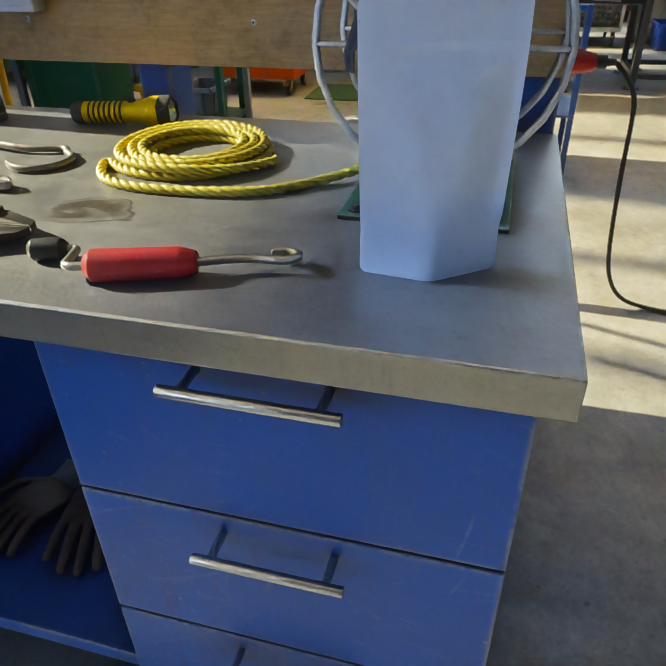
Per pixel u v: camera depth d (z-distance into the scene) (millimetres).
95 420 653
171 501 692
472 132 494
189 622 825
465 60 473
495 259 588
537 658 1130
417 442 553
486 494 565
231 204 717
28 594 1043
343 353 473
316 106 4623
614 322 2070
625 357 1903
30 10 996
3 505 1157
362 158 514
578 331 483
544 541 1343
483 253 562
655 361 1883
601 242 2586
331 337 481
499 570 620
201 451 635
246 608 768
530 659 1129
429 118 487
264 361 497
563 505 1425
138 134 895
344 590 638
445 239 537
